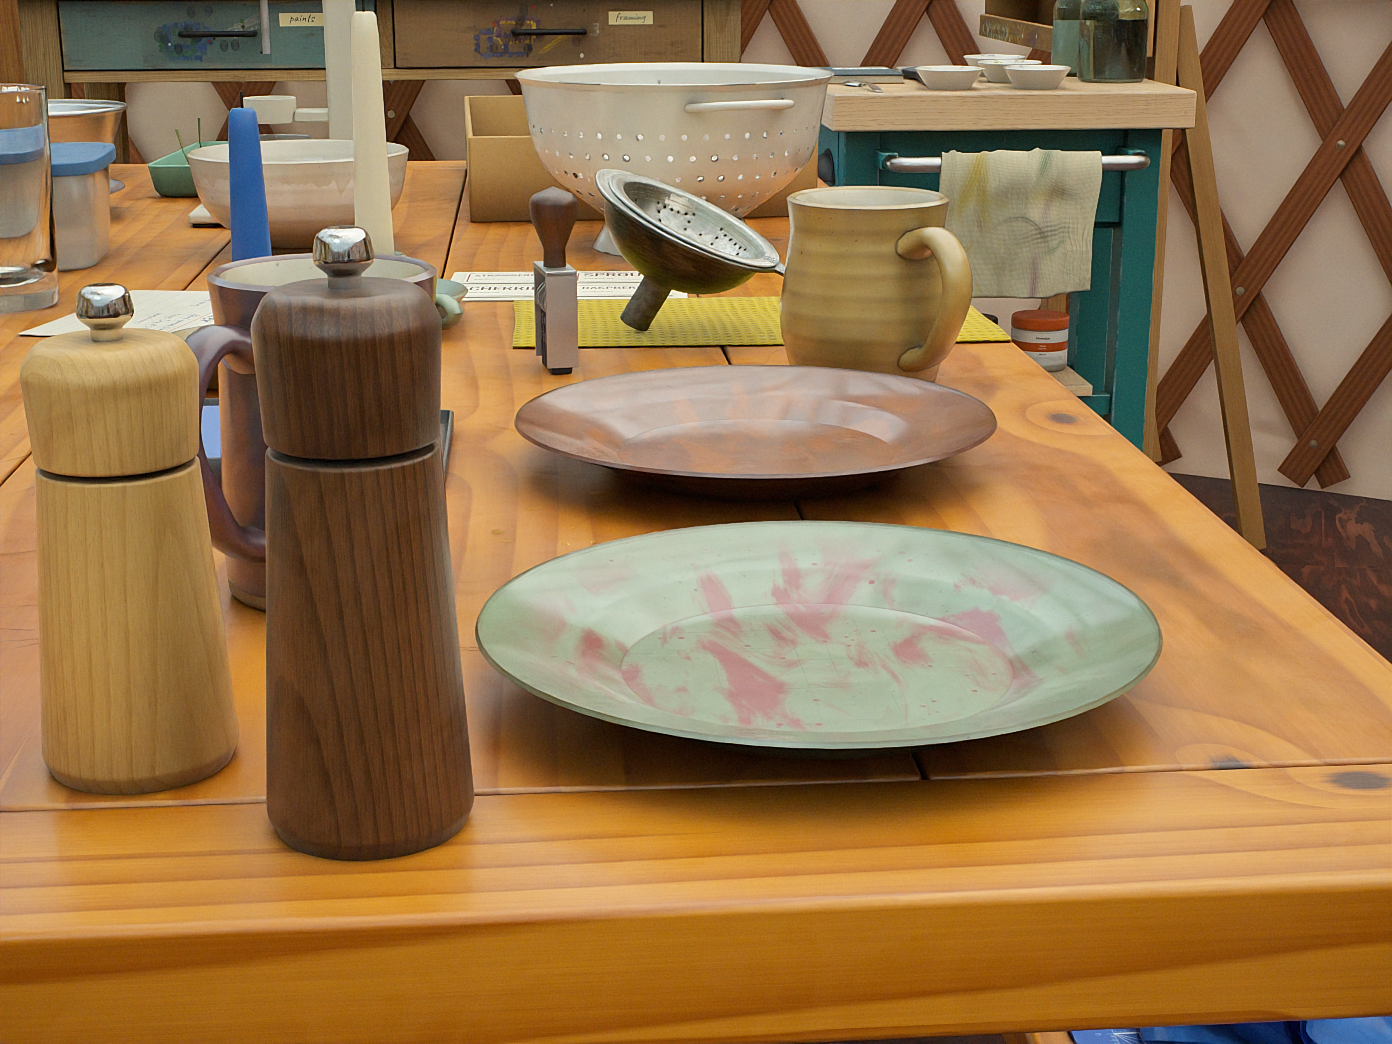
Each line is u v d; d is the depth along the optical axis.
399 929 0.467
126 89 4.115
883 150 2.459
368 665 0.482
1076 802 0.528
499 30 3.244
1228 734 0.572
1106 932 0.483
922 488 0.824
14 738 0.571
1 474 0.847
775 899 0.476
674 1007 0.479
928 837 0.508
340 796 0.489
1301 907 0.485
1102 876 0.487
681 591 0.658
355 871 0.490
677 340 1.110
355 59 1.122
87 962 0.463
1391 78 3.395
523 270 1.350
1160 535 0.760
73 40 3.195
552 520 0.780
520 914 0.470
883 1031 0.485
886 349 0.961
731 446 0.864
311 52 3.230
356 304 0.464
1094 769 0.549
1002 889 0.480
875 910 0.476
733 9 3.265
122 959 0.464
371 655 0.482
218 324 0.659
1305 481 3.636
